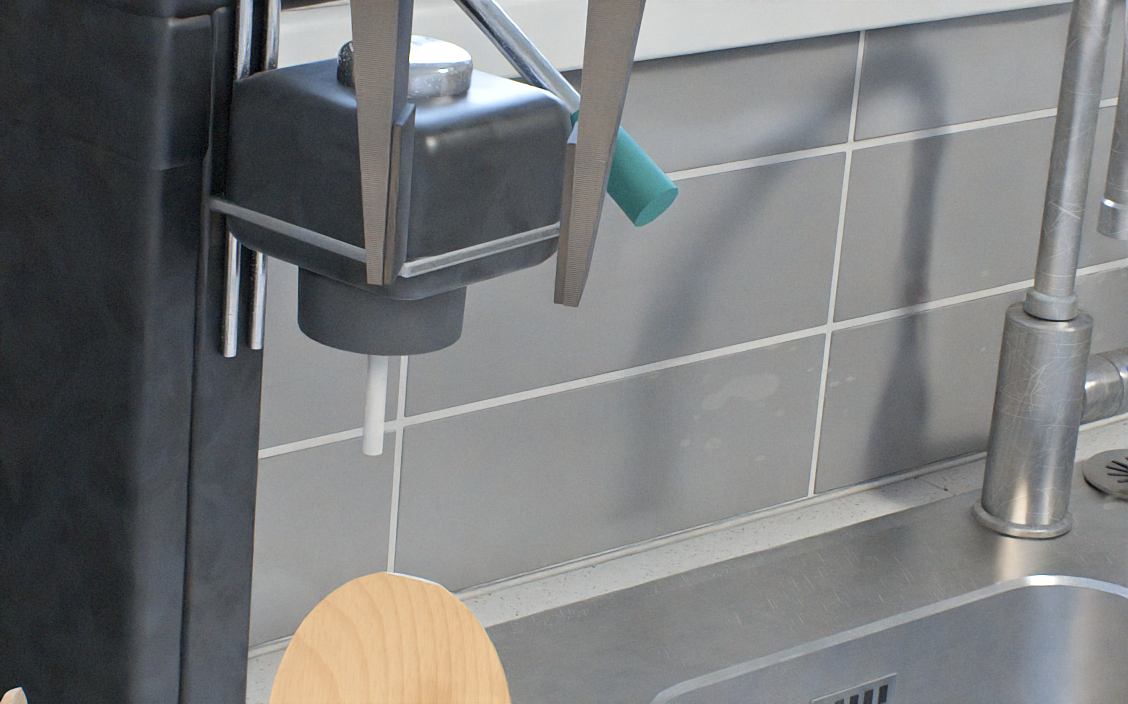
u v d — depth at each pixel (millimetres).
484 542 1623
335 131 1073
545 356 1612
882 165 1743
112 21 1103
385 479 1563
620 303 1637
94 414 1152
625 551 1693
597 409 1649
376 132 595
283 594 1541
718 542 1723
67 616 1187
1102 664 1715
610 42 584
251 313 1159
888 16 1683
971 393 1856
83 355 1150
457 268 1084
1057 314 1729
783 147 1684
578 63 1543
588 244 598
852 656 1622
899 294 1786
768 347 1725
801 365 1747
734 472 1737
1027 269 1857
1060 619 1715
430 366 1561
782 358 1735
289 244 1098
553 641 1577
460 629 695
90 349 1146
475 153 1075
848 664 1621
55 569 1185
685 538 1721
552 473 1641
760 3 1615
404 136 599
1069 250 1721
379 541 1573
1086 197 1721
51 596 1190
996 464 1760
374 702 708
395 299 1107
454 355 1570
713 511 1735
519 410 1611
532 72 1167
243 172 1104
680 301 1667
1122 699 1710
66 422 1164
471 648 695
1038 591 1708
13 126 1149
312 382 1512
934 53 1743
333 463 1537
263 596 1533
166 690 1187
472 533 1615
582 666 1552
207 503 1173
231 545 1190
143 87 1100
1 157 1157
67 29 1119
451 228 1075
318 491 1536
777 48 1658
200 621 1188
